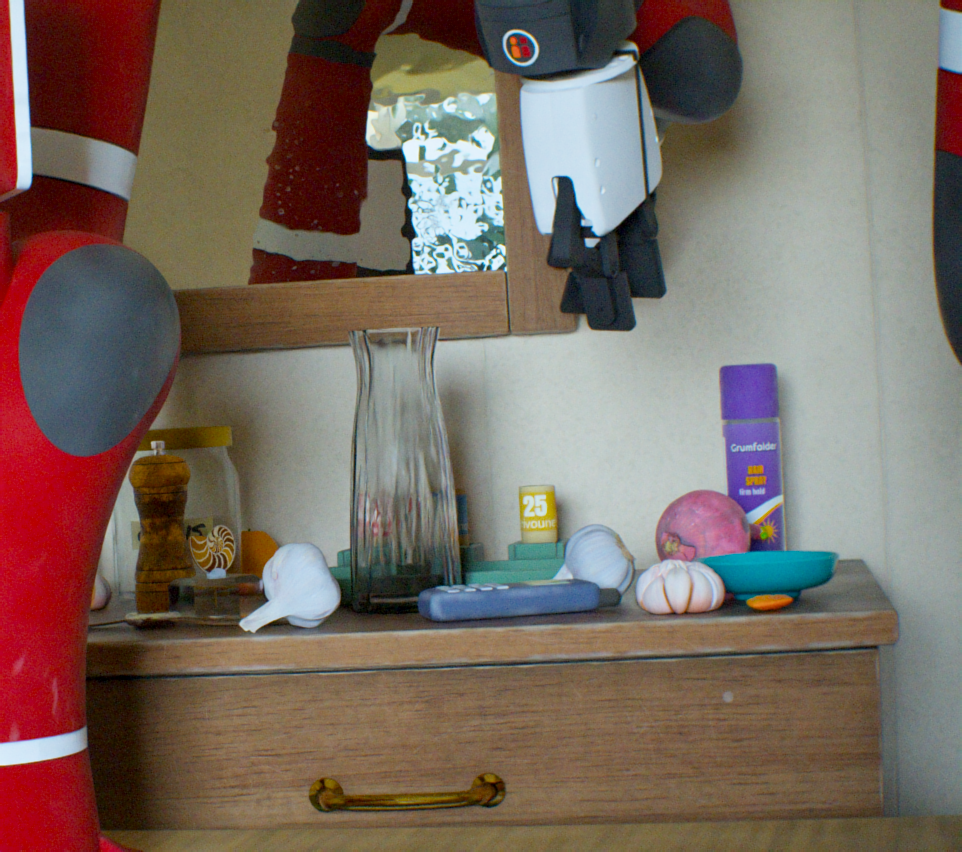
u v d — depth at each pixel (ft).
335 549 7.215
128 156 5.517
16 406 4.688
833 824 5.031
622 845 4.973
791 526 6.965
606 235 5.206
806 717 5.489
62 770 4.774
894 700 6.928
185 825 5.766
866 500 6.923
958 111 4.137
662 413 7.025
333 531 7.214
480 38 5.075
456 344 7.130
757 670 5.507
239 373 7.252
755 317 6.966
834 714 5.477
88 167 5.434
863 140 6.894
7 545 4.663
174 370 4.974
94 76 5.436
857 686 5.465
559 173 5.122
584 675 5.581
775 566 5.692
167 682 5.763
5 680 4.688
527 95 5.099
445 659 5.601
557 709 5.594
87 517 4.744
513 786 5.619
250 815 5.736
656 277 5.396
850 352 6.918
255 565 6.929
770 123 6.940
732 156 6.963
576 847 4.985
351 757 5.687
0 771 4.695
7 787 4.697
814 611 5.463
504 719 5.618
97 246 4.927
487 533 7.130
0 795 4.691
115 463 4.777
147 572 6.510
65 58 5.427
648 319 7.024
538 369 7.087
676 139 6.992
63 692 4.778
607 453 7.058
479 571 6.628
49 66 5.428
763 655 5.504
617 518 7.058
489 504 7.126
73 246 4.921
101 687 5.793
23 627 4.690
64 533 4.707
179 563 6.511
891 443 6.904
